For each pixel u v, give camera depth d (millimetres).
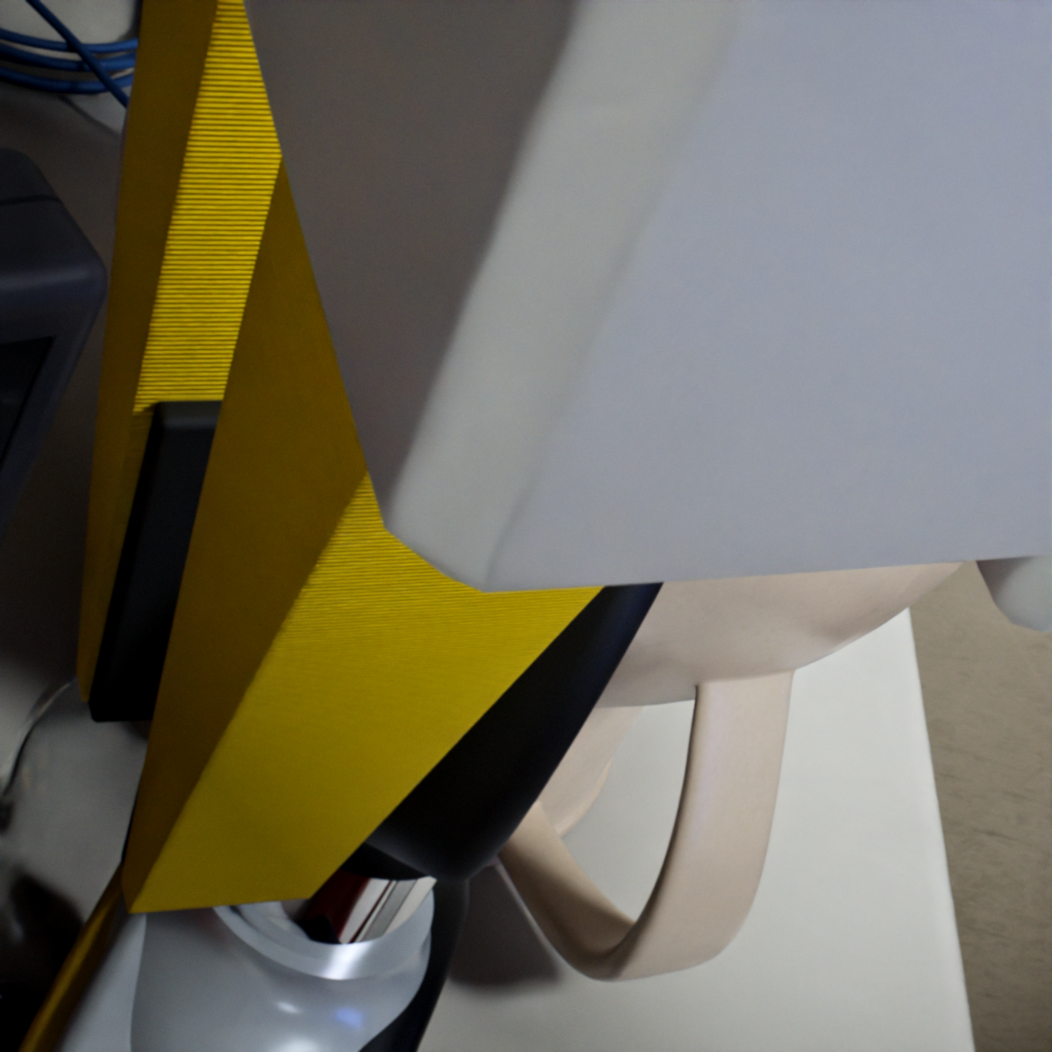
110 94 479
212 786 125
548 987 354
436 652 115
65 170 451
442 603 109
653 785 403
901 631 475
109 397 142
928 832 429
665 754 410
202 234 127
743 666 318
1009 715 1253
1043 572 53
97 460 146
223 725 118
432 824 148
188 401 136
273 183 126
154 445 136
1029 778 1282
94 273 235
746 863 332
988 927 1350
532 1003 350
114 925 181
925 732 456
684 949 332
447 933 197
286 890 148
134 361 135
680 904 326
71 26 490
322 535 100
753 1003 373
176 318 131
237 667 115
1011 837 1307
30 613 358
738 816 328
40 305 229
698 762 322
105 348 142
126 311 136
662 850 391
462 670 118
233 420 114
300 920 176
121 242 137
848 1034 378
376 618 109
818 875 405
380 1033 183
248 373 111
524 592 111
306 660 112
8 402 237
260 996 177
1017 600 54
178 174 124
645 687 318
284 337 105
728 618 304
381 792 134
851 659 459
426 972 191
